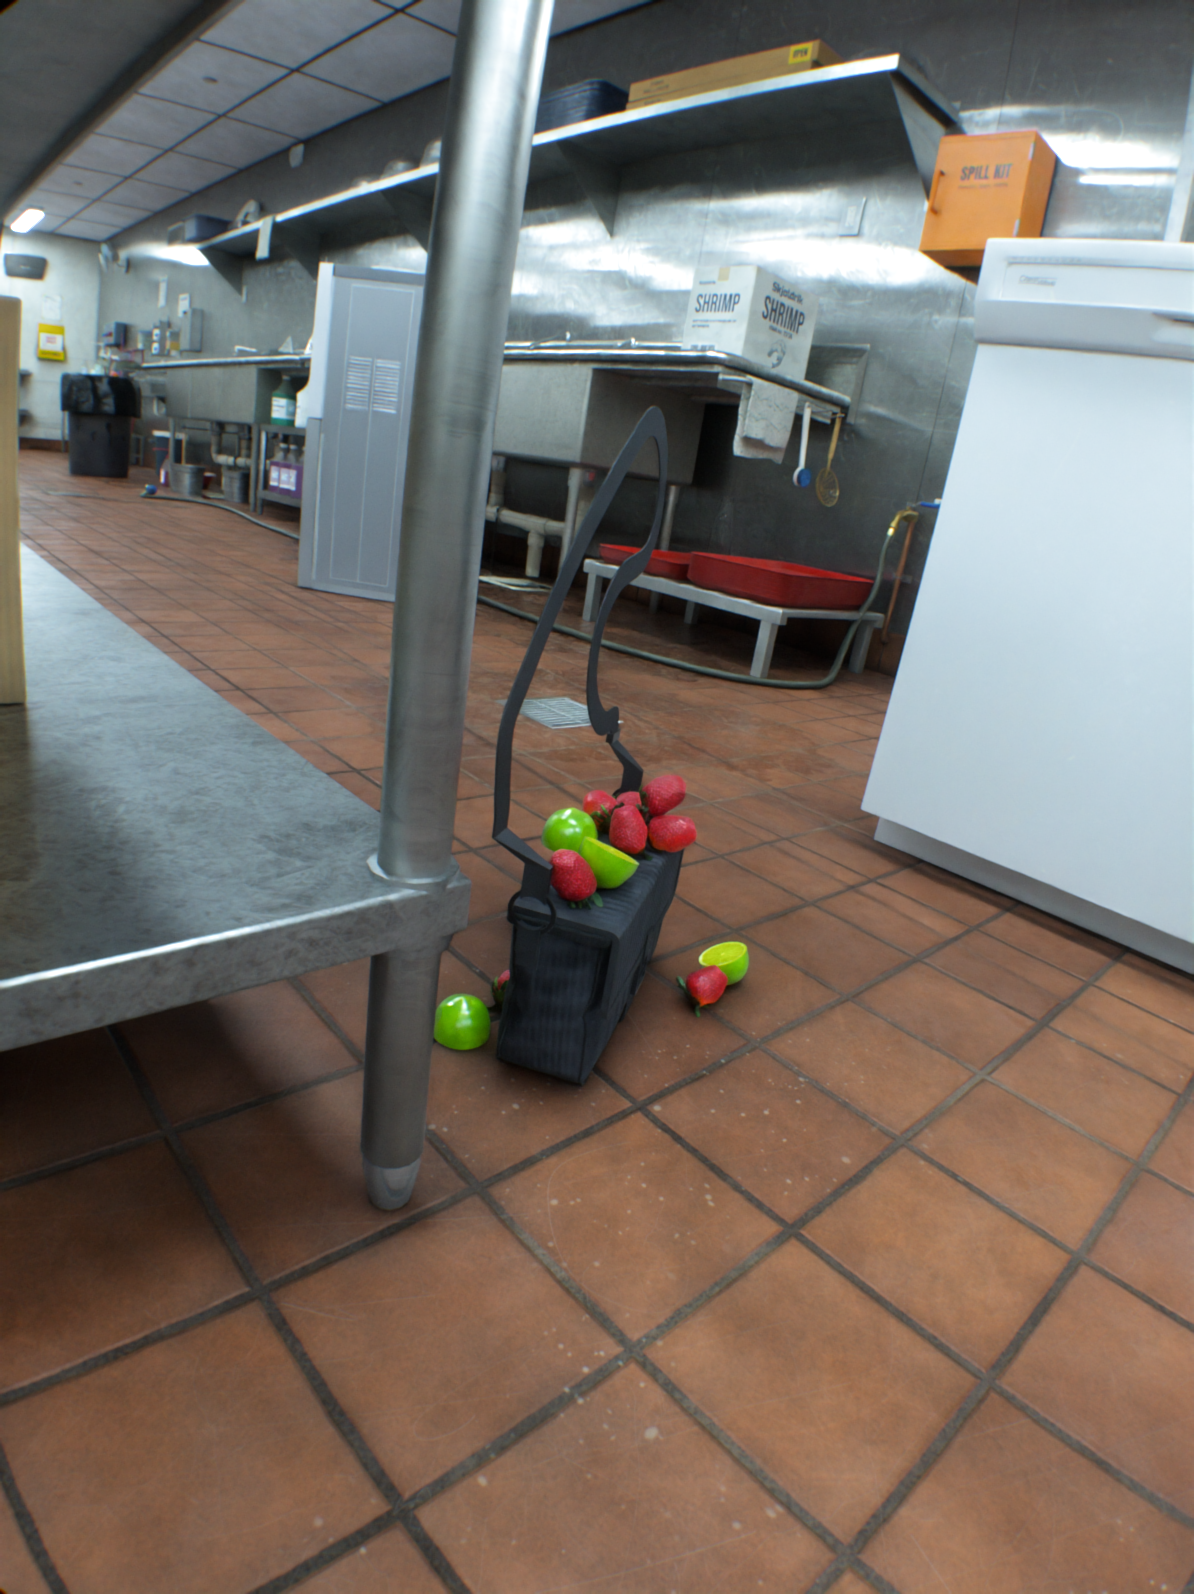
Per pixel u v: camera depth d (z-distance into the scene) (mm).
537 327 4163
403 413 2633
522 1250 551
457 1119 656
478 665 2156
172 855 457
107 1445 380
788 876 1207
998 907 1223
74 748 574
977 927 1147
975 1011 936
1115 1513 419
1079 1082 832
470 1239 552
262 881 447
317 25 3857
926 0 2562
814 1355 507
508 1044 706
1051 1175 695
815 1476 432
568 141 3409
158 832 479
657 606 3829
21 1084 598
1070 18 2258
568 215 3909
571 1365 478
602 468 3134
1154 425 977
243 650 1923
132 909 400
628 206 3640
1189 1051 917
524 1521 389
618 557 3003
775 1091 751
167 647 1846
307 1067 681
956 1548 398
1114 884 1093
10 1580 296
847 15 2773
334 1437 413
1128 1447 461
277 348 6254
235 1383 429
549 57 3853
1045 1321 550
